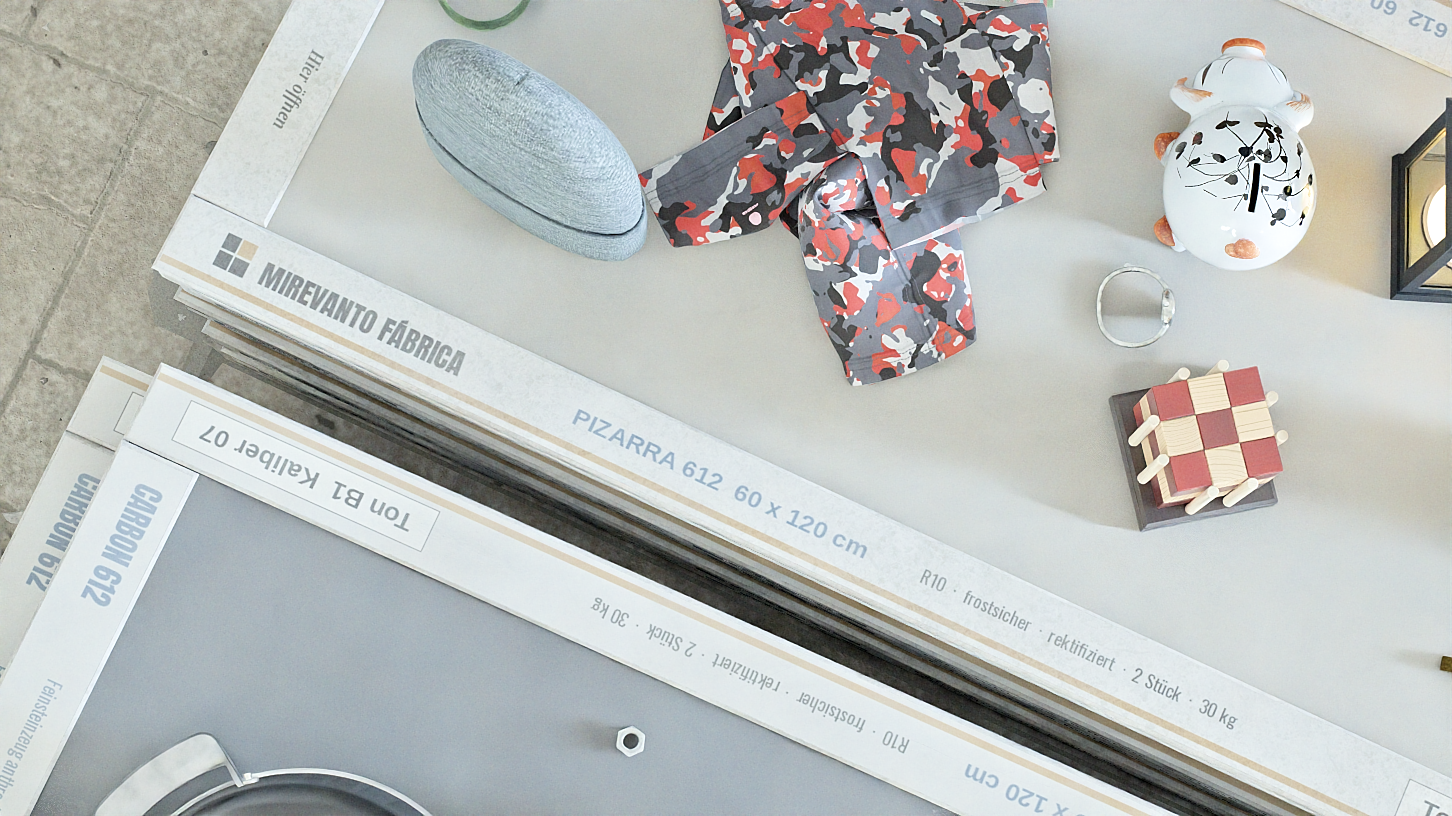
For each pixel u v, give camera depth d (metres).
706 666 1.797
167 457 1.820
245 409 1.826
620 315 1.851
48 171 2.116
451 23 1.892
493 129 1.684
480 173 1.782
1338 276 1.868
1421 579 1.825
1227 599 1.819
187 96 2.131
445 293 1.851
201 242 1.850
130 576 1.801
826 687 1.796
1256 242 1.755
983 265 1.864
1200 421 1.748
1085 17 1.903
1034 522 1.827
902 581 1.812
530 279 1.854
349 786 1.712
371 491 1.816
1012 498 1.830
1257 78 1.808
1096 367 1.851
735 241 1.863
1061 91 1.891
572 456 1.825
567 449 1.825
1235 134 1.758
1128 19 1.904
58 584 1.799
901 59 1.858
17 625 1.842
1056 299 1.860
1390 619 1.819
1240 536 1.828
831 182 1.806
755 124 1.862
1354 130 1.890
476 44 1.682
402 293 1.847
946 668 1.963
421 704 1.792
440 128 1.761
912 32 1.877
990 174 1.872
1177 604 1.818
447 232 1.860
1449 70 1.897
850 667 2.049
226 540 1.812
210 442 1.821
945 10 1.893
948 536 1.824
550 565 1.809
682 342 1.848
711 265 1.859
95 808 1.773
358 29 1.884
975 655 1.812
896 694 1.796
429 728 1.789
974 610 1.809
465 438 1.914
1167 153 1.836
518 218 1.832
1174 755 1.867
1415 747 1.801
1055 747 2.040
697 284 1.856
